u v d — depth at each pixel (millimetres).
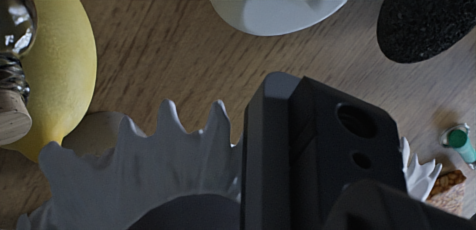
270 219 100
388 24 414
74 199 119
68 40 268
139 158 120
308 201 98
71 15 273
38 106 262
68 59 267
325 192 97
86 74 275
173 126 121
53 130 267
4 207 450
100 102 403
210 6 375
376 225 69
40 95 261
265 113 114
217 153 121
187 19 376
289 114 116
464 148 638
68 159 119
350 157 104
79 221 120
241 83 445
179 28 379
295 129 111
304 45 438
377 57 484
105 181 119
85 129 399
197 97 438
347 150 105
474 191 808
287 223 101
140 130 414
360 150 106
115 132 398
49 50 262
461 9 400
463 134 634
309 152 104
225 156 121
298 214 100
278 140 111
